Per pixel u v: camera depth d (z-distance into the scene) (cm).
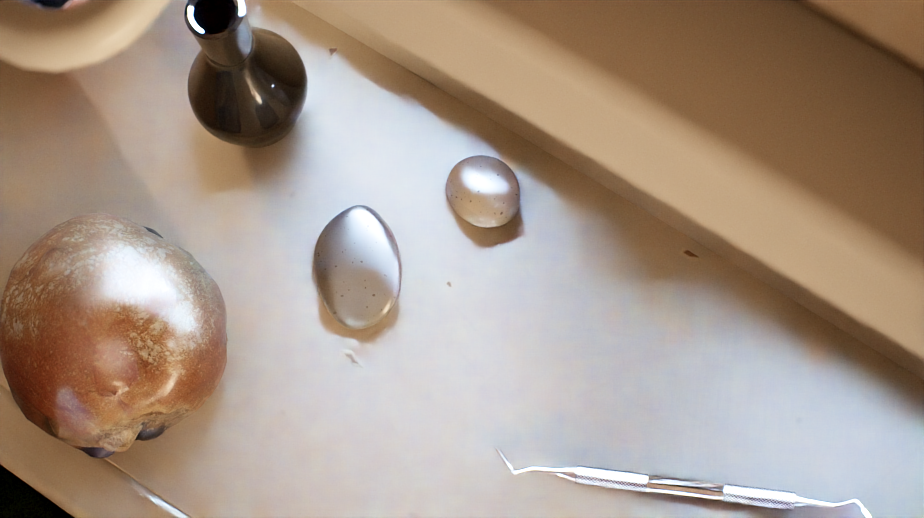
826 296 19.7
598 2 18.7
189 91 83.1
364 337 79.4
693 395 77.8
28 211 81.9
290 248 80.7
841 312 76.2
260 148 82.1
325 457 78.0
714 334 78.5
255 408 78.8
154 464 78.4
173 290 75.0
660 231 79.9
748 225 19.2
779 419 77.3
